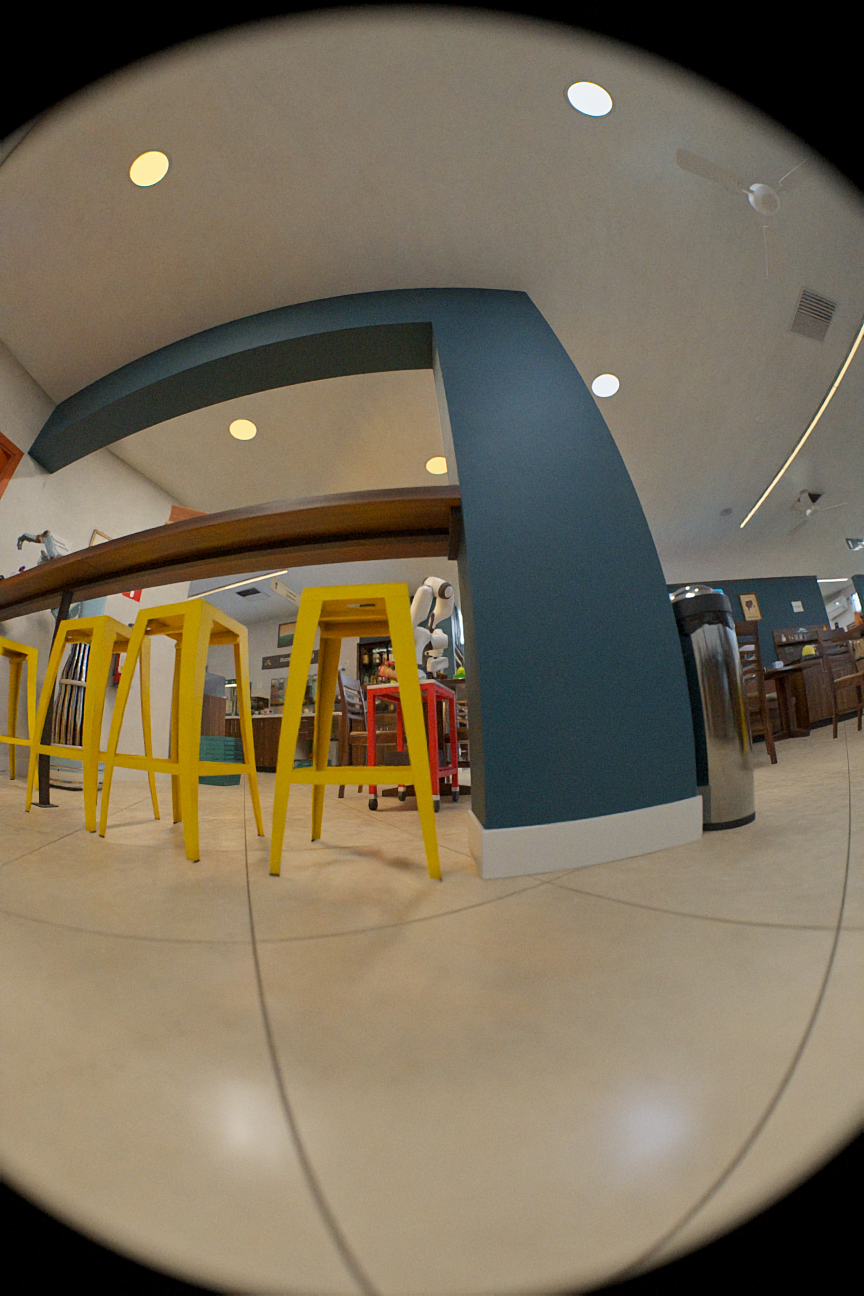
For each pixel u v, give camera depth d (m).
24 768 1.547
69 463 1.729
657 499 3.211
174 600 3.118
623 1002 0.243
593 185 0.595
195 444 2.484
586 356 1.784
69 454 1.652
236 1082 0.155
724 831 0.703
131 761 0.892
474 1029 0.254
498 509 0.984
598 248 0.986
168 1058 0.158
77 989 0.197
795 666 2.385
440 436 2.685
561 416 1.076
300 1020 0.267
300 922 0.531
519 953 0.407
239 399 2.137
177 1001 0.251
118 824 1.026
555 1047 0.203
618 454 1.023
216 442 2.515
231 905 0.566
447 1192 0.059
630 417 2.242
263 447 2.668
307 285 1.356
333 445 2.742
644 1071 0.134
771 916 0.270
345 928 0.520
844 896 0.197
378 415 2.454
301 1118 0.128
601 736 0.815
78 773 1.533
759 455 2.173
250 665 6.575
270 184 0.674
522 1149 0.090
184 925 0.446
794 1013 0.096
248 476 2.993
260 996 0.304
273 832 0.807
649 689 0.832
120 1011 0.197
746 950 0.233
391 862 0.928
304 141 0.453
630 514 0.960
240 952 0.400
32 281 0.579
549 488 0.995
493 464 1.028
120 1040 0.155
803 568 3.988
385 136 0.473
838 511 2.390
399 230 1.050
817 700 2.676
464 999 0.313
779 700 2.668
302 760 4.699
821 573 3.994
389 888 0.723
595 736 0.817
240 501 3.331
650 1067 0.136
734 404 1.759
